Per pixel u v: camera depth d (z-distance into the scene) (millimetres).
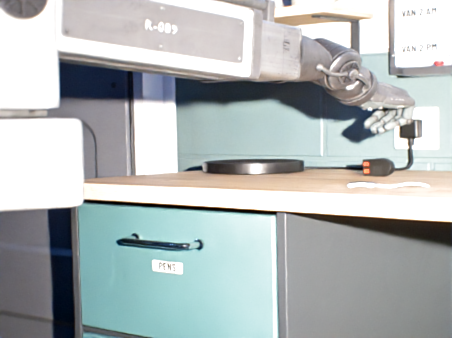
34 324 2043
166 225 1414
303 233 1305
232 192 1289
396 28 1675
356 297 1412
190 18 1048
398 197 1126
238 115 1946
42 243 2005
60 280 1962
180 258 1400
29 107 858
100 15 961
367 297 1435
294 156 1866
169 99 1827
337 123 1793
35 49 858
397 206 1126
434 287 1594
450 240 1631
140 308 1464
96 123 1857
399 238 1501
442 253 1610
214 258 1357
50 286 1984
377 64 1727
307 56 1207
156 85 1815
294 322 1297
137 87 1796
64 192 829
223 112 1972
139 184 1423
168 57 1029
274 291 1293
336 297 1372
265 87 1896
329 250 1354
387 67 1714
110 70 1821
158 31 1016
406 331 1528
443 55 1625
